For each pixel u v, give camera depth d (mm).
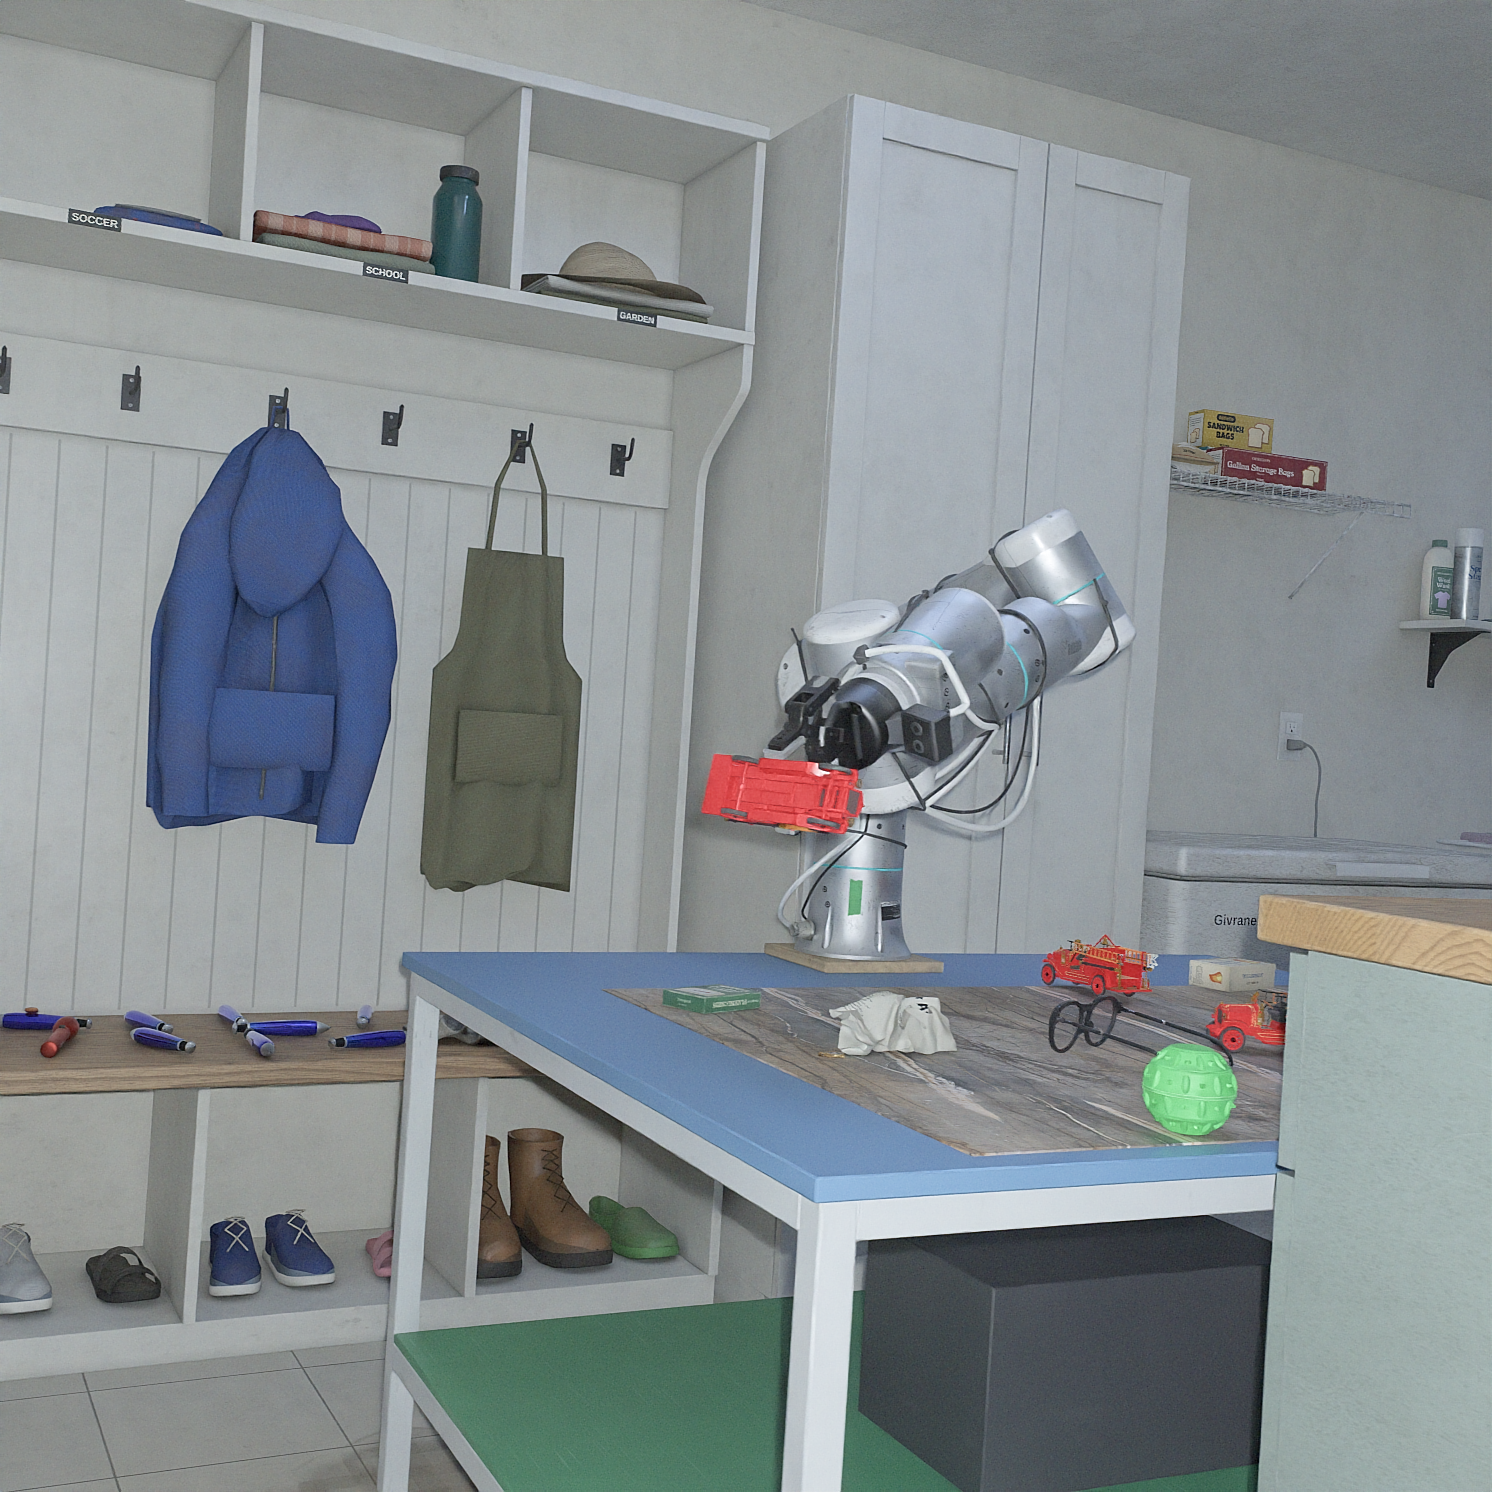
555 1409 2023
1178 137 3985
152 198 3005
